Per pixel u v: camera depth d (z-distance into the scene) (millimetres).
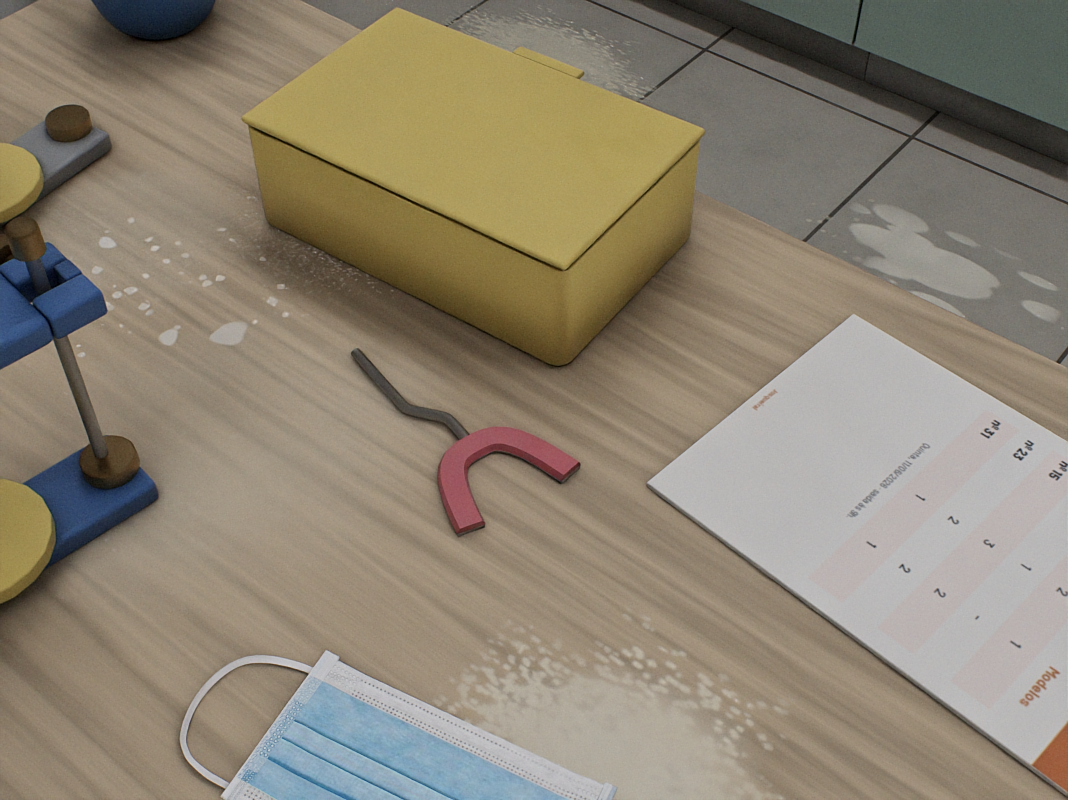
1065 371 635
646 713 516
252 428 616
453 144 646
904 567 558
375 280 681
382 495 589
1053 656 529
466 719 516
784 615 546
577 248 595
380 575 561
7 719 517
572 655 534
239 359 645
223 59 814
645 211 634
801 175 2142
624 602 551
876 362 637
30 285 509
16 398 629
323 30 834
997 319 1921
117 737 512
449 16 2457
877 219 2069
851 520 574
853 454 599
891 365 635
